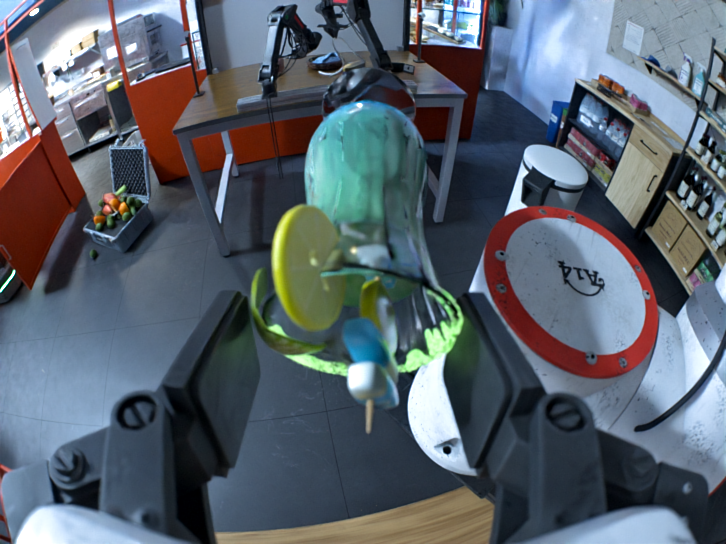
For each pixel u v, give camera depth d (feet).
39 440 3.386
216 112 4.364
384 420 4.357
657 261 6.210
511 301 0.481
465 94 4.679
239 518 3.355
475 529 0.847
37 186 5.676
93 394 4.276
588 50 7.229
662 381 0.388
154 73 6.192
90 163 9.800
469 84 7.953
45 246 6.147
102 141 11.094
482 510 0.892
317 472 3.869
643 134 5.377
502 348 0.214
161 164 7.750
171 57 10.268
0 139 9.807
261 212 7.174
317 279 0.223
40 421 3.651
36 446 3.277
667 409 0.368
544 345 0.430
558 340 0.434
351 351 0.236
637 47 5.241
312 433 4.231
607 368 0.396
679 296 5.477
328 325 0.231
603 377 0.393
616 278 0.506
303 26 4.160
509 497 0.180
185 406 0.178
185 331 5.234
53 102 8.290
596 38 6.638
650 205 5.888
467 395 0.251
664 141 4.905
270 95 4.216
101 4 6.865
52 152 6.260
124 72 5.499
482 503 0.910
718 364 0.294
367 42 4.138
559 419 0.166
